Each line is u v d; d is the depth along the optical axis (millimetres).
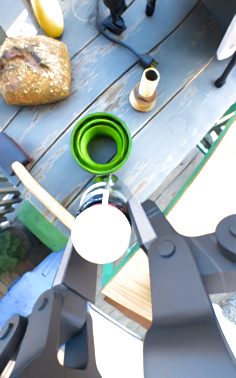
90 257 53
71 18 272
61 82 242
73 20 273
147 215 60
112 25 268
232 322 1126
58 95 258
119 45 281
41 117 293
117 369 884
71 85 288
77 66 284
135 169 308
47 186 307
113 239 53
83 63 284
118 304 1239
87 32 277
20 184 305
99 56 283
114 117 234
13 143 256
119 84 290
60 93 256
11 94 235
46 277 630
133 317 1257
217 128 952
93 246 53
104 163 305
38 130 295
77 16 272
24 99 248
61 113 293
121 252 53
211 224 469
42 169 303
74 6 270
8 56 202
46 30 248
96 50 281
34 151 299
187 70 290
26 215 713
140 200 315
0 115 289
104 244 53
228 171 454
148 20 276
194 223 467
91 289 61
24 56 202
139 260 474
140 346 1218
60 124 296
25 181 252
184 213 463
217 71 291
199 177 453
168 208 491
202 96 296
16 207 1145
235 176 456
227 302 1285
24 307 569
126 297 486
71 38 277
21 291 563
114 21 263
